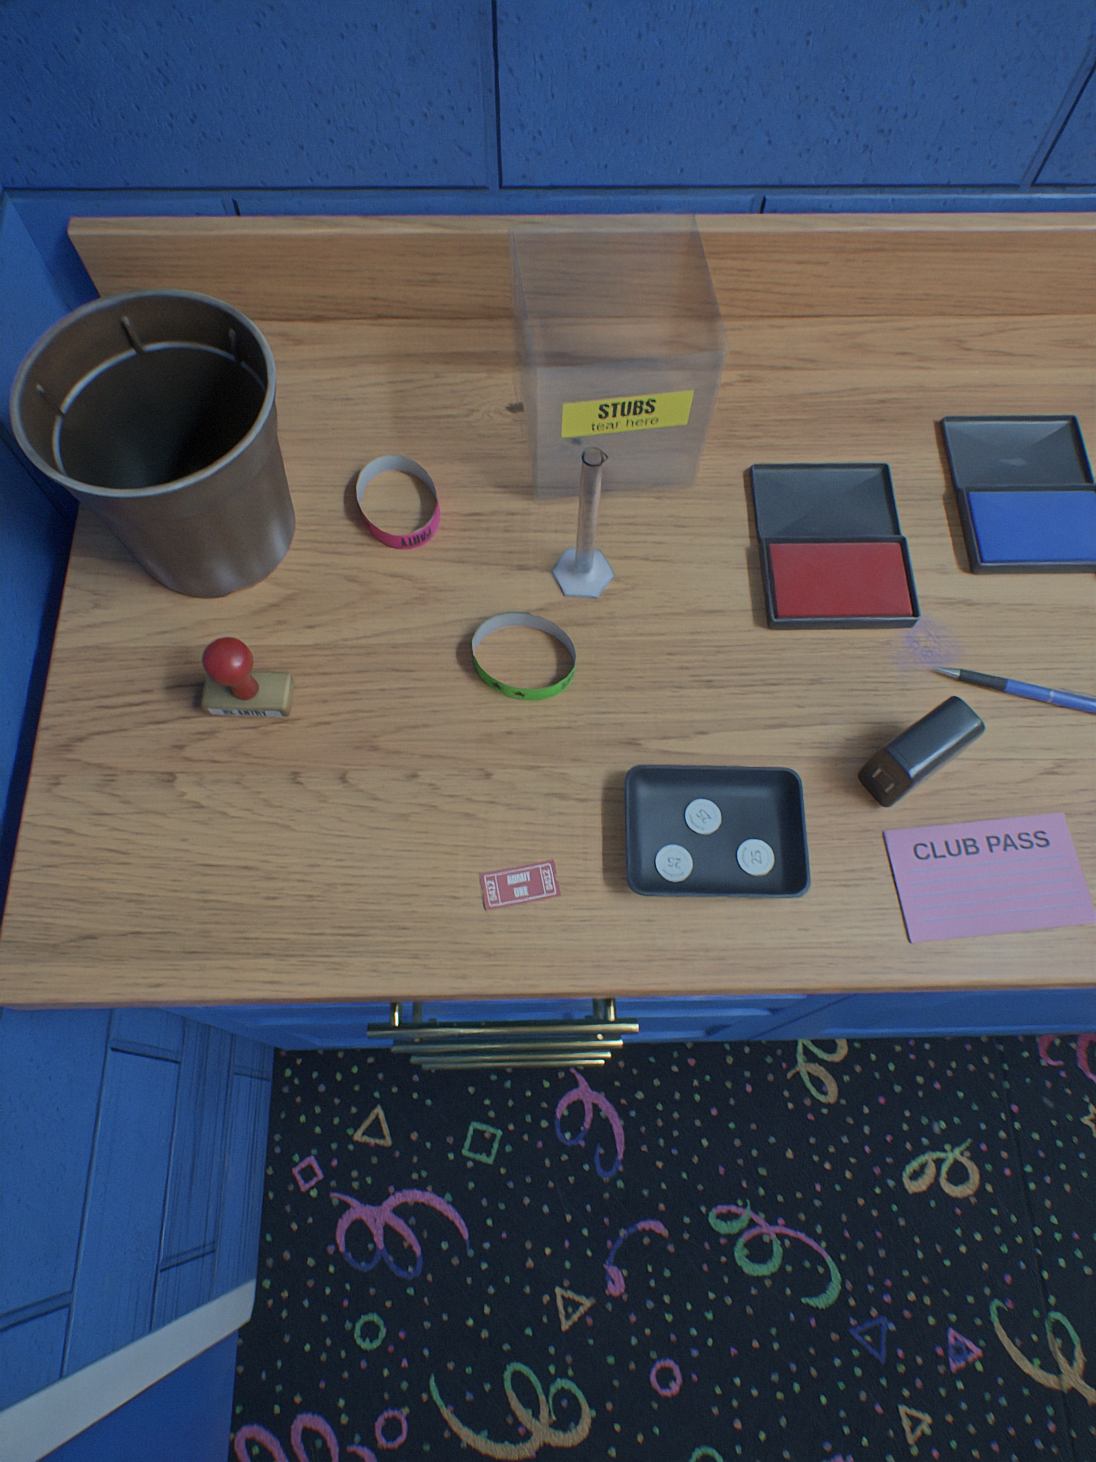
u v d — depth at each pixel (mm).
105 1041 901
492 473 787
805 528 768
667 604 745
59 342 639
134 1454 991
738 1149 1443
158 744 697
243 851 669
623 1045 1495
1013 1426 1319
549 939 650
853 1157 1441
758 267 801
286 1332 1349
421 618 738
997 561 748
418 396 815
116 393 690
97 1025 885
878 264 801
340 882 662
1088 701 708
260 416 611
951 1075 1485
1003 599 750
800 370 830
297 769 692
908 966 646
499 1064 1093
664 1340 1352
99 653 723
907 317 853
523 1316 1360
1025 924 655
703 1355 1346
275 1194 1413
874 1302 1372
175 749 696
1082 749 705
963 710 648
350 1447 1301
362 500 776
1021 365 835
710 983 640
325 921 652
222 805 681
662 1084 1475
